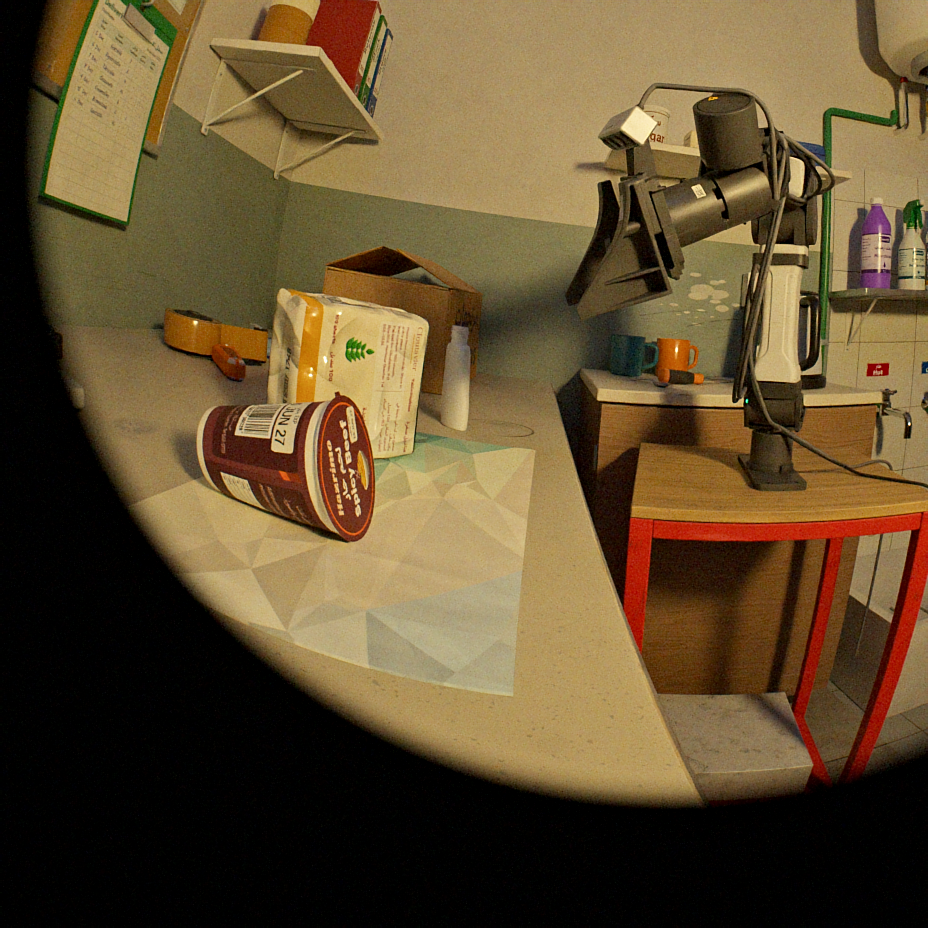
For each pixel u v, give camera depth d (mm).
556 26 1558
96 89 460
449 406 652
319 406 272
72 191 421
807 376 1188
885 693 491
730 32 1676
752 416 761
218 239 912
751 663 889
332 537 248
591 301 480
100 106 474
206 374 526
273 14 879
